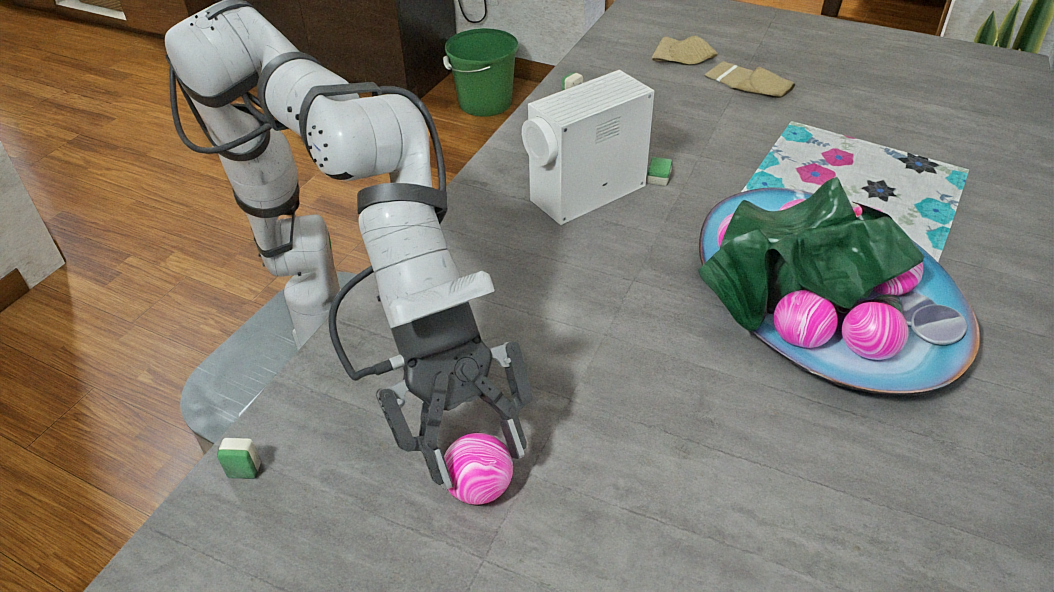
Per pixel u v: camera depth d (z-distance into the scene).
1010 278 0.975
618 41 1.462
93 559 1.519
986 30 1.977
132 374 1.869
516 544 0.723
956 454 0.786
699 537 0.725
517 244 1.036
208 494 0.765
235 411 1.405
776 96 1.304
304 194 2.390
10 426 1.759
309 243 1.236
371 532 0.734
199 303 2.046
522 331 0.921
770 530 0.729
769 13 1.545
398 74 2.675
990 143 1.199
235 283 2.101
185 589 0.694
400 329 0.701
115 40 3.199
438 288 0.661
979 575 0.691
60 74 2.993
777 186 1.121
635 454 0.793
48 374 1.872
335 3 2.603
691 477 0.772
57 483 1.647
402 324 0.698
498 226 1.065
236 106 1.037
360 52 2.689
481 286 0.672
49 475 1.662
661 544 0.721
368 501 0.758
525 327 0.926
